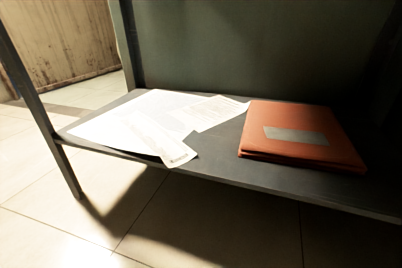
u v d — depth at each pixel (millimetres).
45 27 1370
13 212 553
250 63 634
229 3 575
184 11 626
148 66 766
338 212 522
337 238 464
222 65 668
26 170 703
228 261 427
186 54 692
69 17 1494
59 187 627
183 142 447
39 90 1378
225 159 391
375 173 346
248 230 486
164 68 747
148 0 648
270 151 373
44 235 491
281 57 596
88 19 1624
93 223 514
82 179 655
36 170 701
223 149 420
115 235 485
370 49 518
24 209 560
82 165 717
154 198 580
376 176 340
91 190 612
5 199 594
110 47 1859
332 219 505
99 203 569
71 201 578
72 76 1591
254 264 420
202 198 575
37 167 715
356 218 507
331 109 571
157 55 731
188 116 556
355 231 478
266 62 617
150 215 531
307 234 473
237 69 657
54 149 493
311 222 499
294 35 558
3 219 536
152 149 421
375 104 572
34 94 450
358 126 485
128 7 664
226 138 456
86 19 1609
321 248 445
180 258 435
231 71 667
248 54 623
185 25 646
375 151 399
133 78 816
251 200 564
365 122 501
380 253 436
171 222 511
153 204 561
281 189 321
